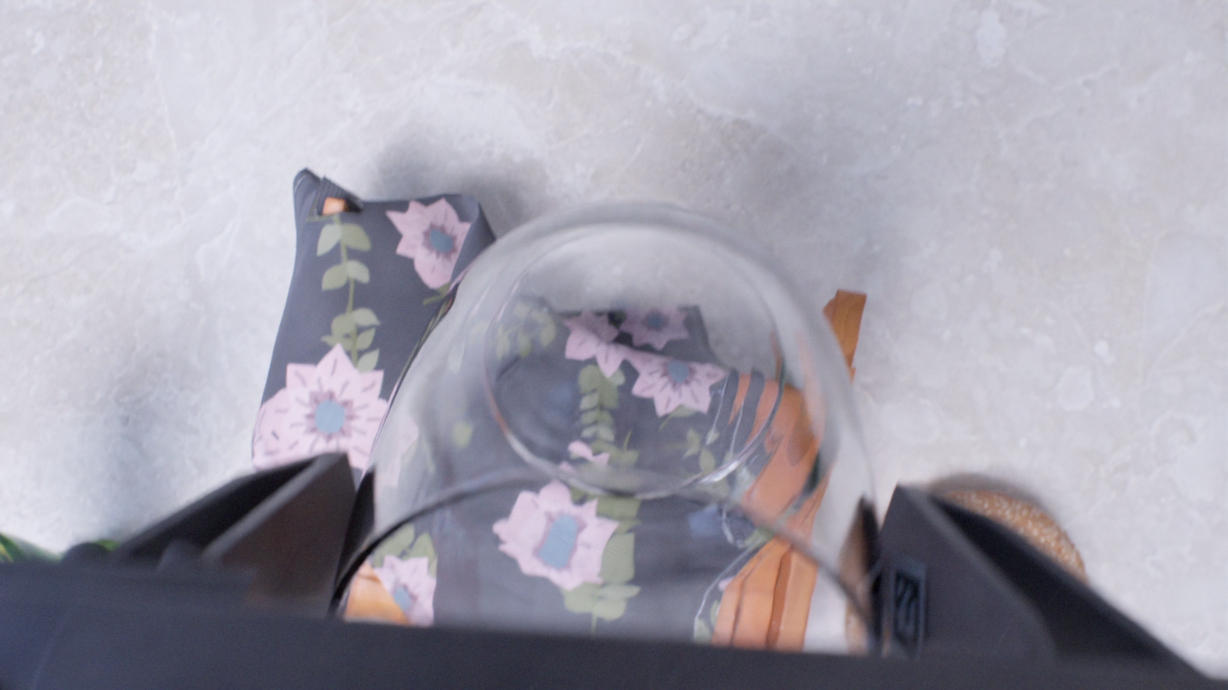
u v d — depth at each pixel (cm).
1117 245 32.2
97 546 6.2
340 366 26.7
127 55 36.6
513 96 34.8
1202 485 31.3
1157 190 32.2
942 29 33.4
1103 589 31.3
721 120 34.0
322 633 5.1
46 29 37.1
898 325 32.7
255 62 36.0
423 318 28.1
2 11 37.3
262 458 26.6
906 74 33.4
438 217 29.6
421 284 28.4
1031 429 32.0
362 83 35.5
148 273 35.8
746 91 33.9
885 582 12.0
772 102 33.8
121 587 5.8
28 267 36.3
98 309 35.9
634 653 5.0
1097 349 32.0
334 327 26.8
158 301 35.6
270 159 35.6
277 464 11.4
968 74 33.2
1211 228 31.9
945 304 32.6
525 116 34.7
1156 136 32.3
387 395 27.3
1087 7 32.9
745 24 34.1
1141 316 31.9
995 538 10.5
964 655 5.0
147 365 35.5
